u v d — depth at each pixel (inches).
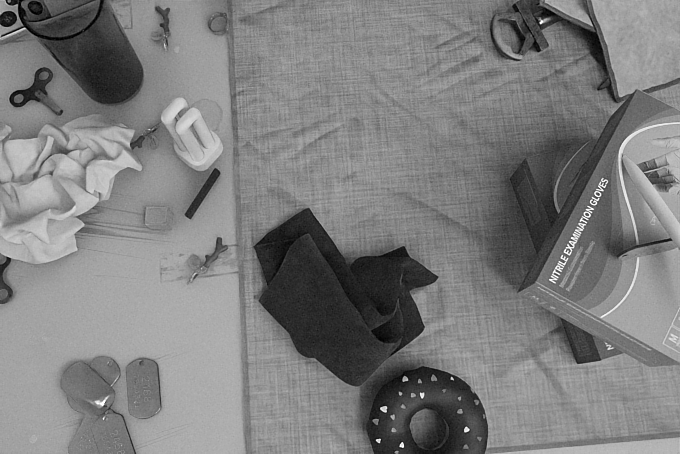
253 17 26.31
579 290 19.09
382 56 25.89
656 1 25.88
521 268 23.75
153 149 24.92
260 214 24.23
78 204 22.84
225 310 23.38
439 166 24.73
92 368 22.73
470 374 22.79
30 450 22.16
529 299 21.22
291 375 22.76
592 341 21.04
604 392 22.65
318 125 25.13
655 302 18.99
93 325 23.23
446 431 21.77
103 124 24.98
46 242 22.79
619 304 18.98
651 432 22.32
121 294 23.51
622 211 19.63
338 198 24.39
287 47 25.97
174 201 24.40
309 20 26.28
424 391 21.24
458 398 21.15
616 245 19.39
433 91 25.51
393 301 21.62
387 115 25.25
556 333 23.16
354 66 25.77
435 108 25.33
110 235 24.06
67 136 24.73
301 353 22.51
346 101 25.39
